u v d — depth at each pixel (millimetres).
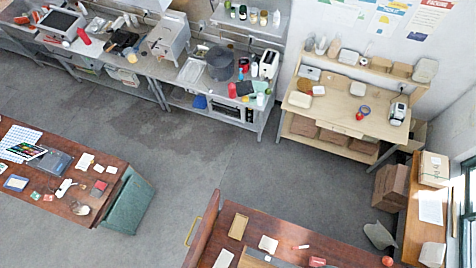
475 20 2045
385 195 2937
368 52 2607
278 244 2235
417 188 2382
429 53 2391
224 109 3434
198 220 3228
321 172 3455
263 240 2250
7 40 4265
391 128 2701
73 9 3533
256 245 2235
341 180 3403
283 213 3242
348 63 2615
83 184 2493
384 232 2915
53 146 2669
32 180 2520
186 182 3435
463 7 1998
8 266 3055
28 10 3828
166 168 3522
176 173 3490
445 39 2238
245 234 2275
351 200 3291
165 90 3792
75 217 2364
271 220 2320
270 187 3385
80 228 3214
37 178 2528
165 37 2834
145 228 3199
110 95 4043
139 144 3680
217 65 2767
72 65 4051
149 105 3951
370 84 2945
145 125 3807
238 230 2246
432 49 2350
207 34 3173
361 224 3167
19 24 3682
